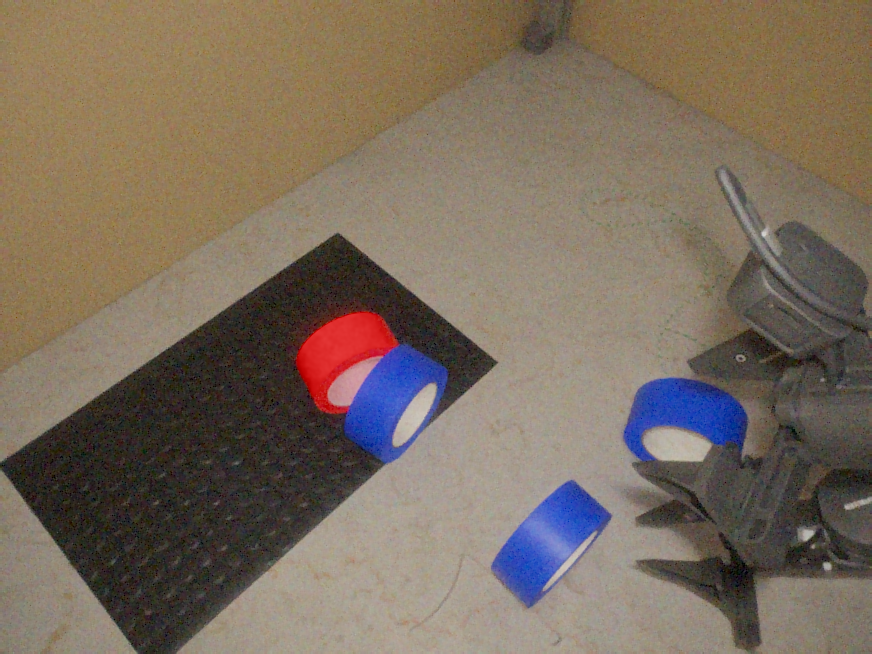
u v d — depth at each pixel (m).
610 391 0.876
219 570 0.736
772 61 1.051
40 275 0.821
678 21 1.119
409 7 1.003
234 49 0.831
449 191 1.060
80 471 0.791
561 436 0.839
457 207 1.042
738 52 1.079
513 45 1.251
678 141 1.140
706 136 1.149
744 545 0.339
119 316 0.914
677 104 1.192
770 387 0.887
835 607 0.739
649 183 1.083
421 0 1.012
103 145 0.781
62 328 0.891
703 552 0.767
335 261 0.972
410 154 1.102
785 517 0.345
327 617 0.717
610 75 1.230
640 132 1.149
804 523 0.591
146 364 0.871
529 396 0.868
